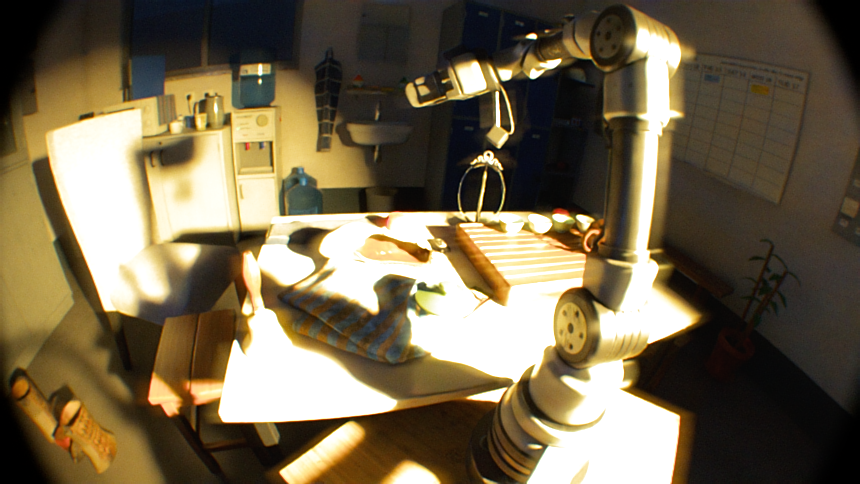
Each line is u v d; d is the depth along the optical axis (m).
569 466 0.271
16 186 0.718
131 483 0.599
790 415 0.973
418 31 2.216
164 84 1.648
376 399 0.396
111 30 1.345
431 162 2.629
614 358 0.257
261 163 2.131
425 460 0.405
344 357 0.455
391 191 2.681
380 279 0.588
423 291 0.504
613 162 0.244
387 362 0.452
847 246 0.761
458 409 0.494
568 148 3.007
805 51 0.790
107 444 0.638
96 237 0.766
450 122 2.207
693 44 1.510
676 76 1.712
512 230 0.789
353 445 0.412
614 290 0.242
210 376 0.667
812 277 0.966
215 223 1.966
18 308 0.722
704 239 1.703
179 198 1.796
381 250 0.729
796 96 0.924
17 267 0.738
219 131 1.710
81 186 0.679
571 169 2.998
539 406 0.306
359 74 2.178
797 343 1.024
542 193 3.276
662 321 0.599
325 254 0.643
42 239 0.937
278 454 0.437
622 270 0.234
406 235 0.708
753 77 1.159
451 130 2.234
